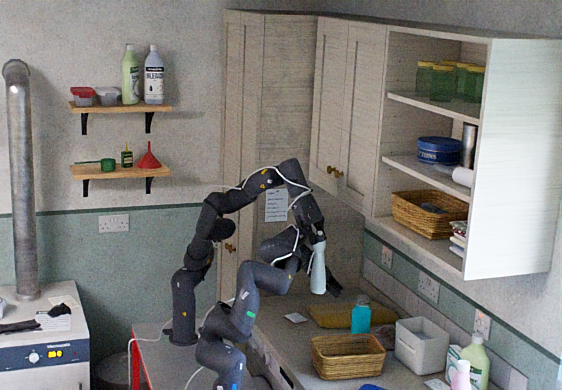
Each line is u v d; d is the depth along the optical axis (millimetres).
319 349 2841
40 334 3107
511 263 2279
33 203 3334
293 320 3176
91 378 3871
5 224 3519
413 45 2626
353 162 2912
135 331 3220
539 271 2324
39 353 3092
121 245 3733
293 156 3305
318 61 3155
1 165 3442
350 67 2875
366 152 2805
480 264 2241
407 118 2696
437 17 2859
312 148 3264
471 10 2654
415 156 2716
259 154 3254
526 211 2245
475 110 2308
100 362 3724
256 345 3273
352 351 2875
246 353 3450
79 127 3512
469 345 2532
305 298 3425
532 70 2118
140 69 3533
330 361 2680
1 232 3523
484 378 2502
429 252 2411
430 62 2516
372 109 2725
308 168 3345
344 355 2868
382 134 2680
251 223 3344
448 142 2605
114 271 3758
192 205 3800
